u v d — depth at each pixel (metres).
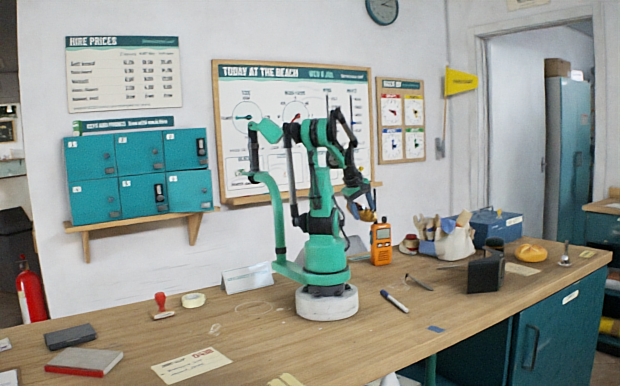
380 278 1.245
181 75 2.394
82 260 2.235
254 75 2.615
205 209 2.213
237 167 2.643
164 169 2.187
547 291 1.096
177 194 2.202
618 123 2.477
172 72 2.351
